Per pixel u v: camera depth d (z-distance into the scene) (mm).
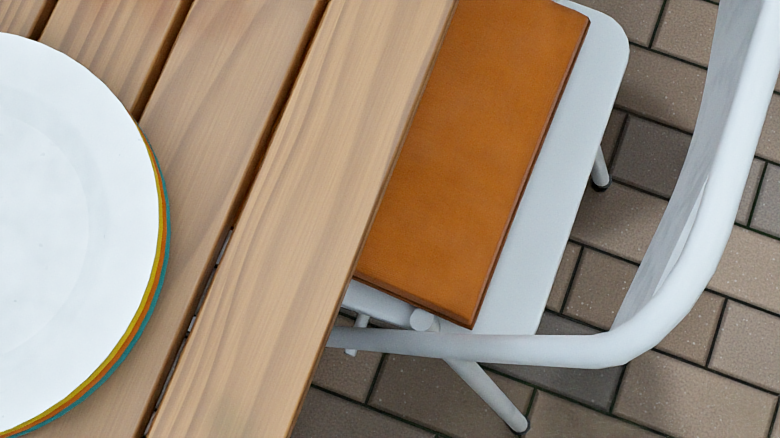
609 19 994
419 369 1367
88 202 626
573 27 946
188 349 631
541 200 950
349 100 671
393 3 687
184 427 620
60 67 631
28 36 684
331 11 686
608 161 1437
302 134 665
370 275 893
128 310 594
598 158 1327
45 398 582
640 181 1429
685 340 1375
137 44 681
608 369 1366
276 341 632
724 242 602
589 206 1421
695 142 769
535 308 926
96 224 618
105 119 624
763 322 1381
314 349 631
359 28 683
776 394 1357
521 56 932
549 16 945
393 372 1366
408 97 671
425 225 898
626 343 625
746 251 1405
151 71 679
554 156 960
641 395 1358
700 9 1493
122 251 605
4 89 633
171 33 689
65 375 586
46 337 600
